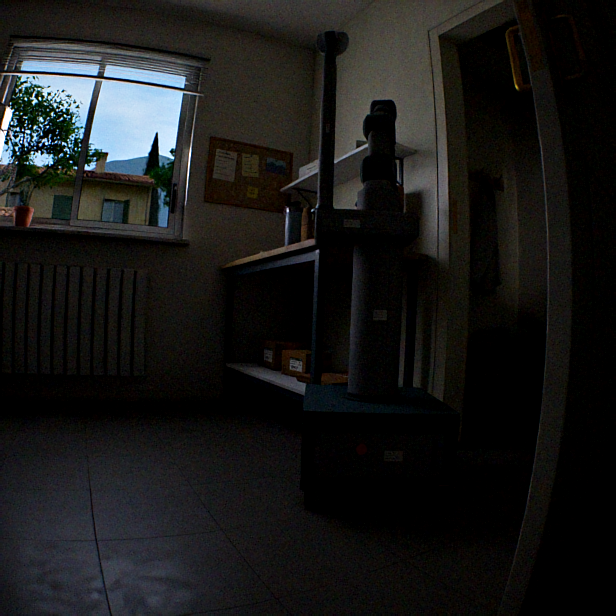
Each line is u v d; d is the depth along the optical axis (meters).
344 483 1.198
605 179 0.731
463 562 0.862
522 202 3.333
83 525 0.925
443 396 1.858
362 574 0.838
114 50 2.324
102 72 2.376
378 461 1.201
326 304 2.795
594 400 0.648
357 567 0.869
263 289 2.921
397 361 1.404
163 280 2.594
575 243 0.542
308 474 1.200
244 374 2.429
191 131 2.699
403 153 2.105
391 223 1.323
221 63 2.734
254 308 2.891
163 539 0.935
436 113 1.930
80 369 2.249
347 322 2.577
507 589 0.548
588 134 0.659
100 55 2.351
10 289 2.041
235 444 1.815
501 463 1.586
